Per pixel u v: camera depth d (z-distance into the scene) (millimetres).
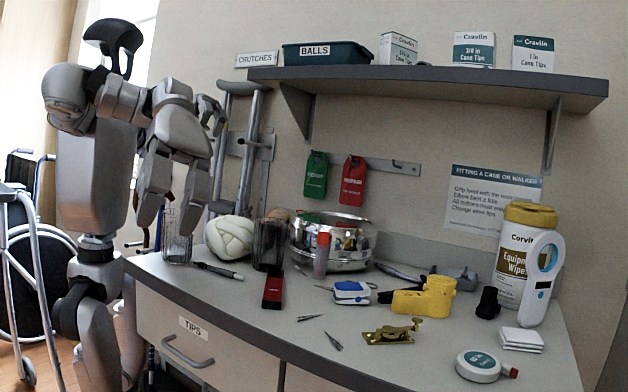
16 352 1054
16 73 1690
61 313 609
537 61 604
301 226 744
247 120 1118
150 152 385
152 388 1216
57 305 623
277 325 480
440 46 801
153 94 465
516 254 592
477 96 693
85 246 710
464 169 783
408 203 858
